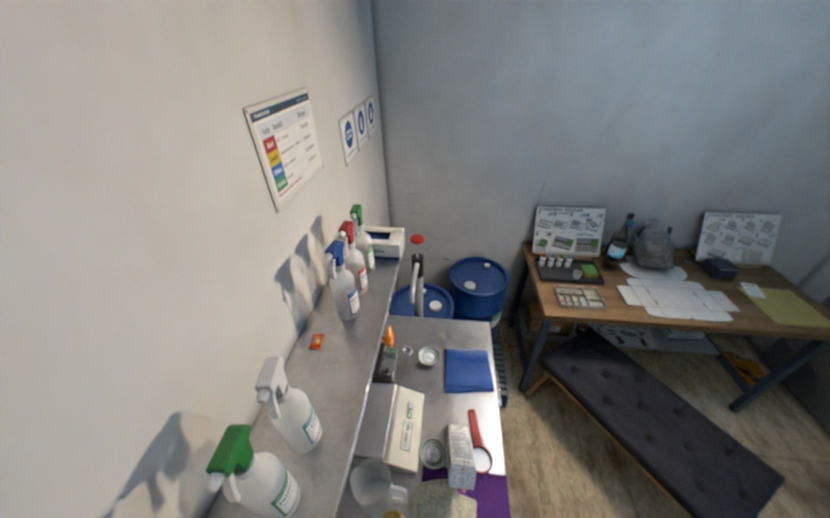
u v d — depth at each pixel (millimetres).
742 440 1854
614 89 1522
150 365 434
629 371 1730
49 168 313
